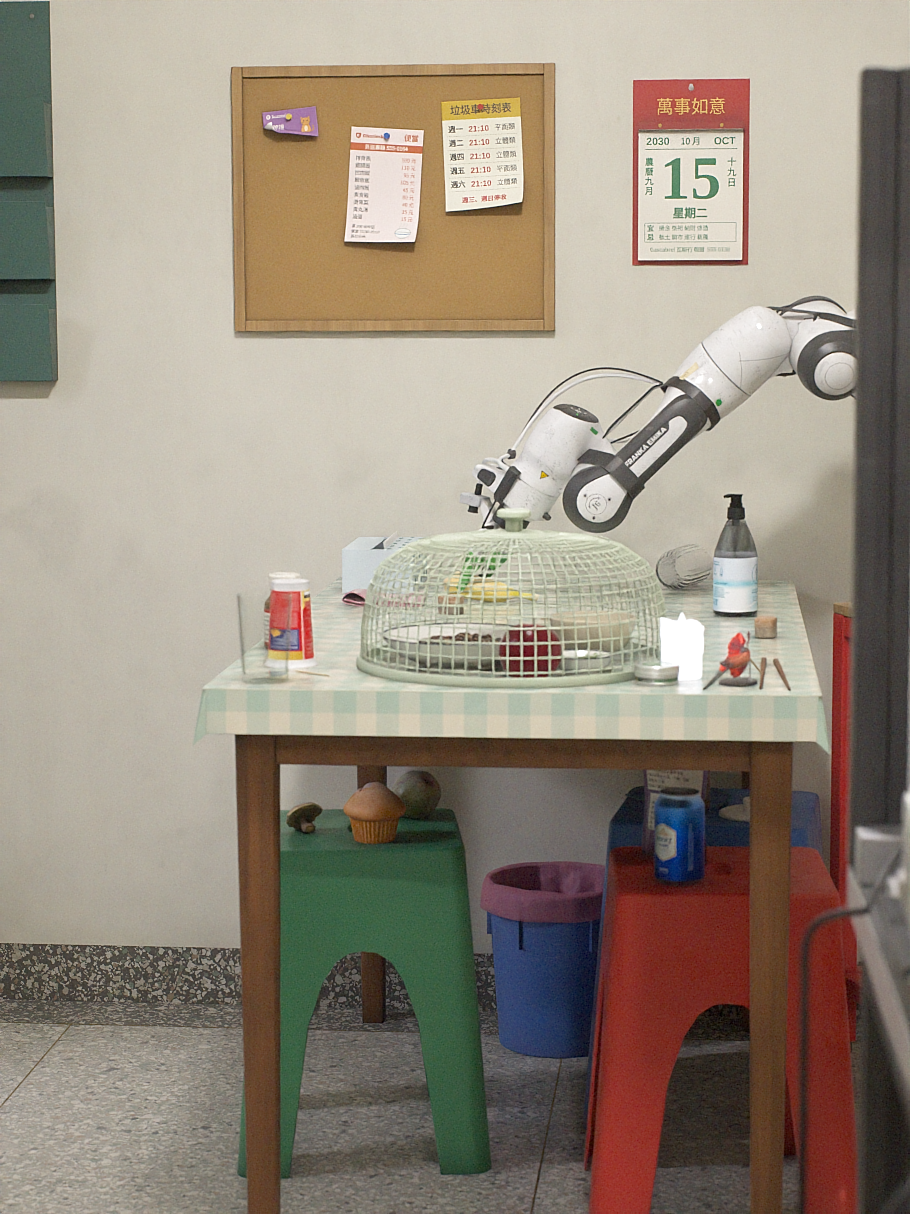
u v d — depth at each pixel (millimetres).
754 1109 3264
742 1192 3609
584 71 4293
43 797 4537
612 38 4282
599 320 4340
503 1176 3677
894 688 1903
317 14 4324
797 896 3384
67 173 4398
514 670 3260
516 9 4291
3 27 4374
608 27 4280
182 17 4347
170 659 4484
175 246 4395
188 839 4521
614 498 3883
